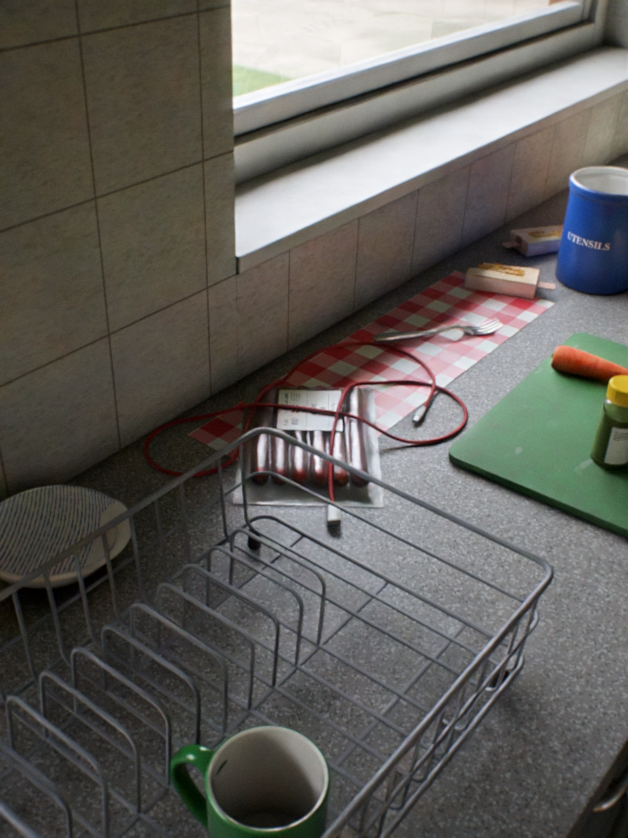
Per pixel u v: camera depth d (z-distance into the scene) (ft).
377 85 5.086
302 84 4.676
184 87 3.186
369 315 4.580
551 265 5.129
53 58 2.742
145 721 2.487
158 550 3.147
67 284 3.094
